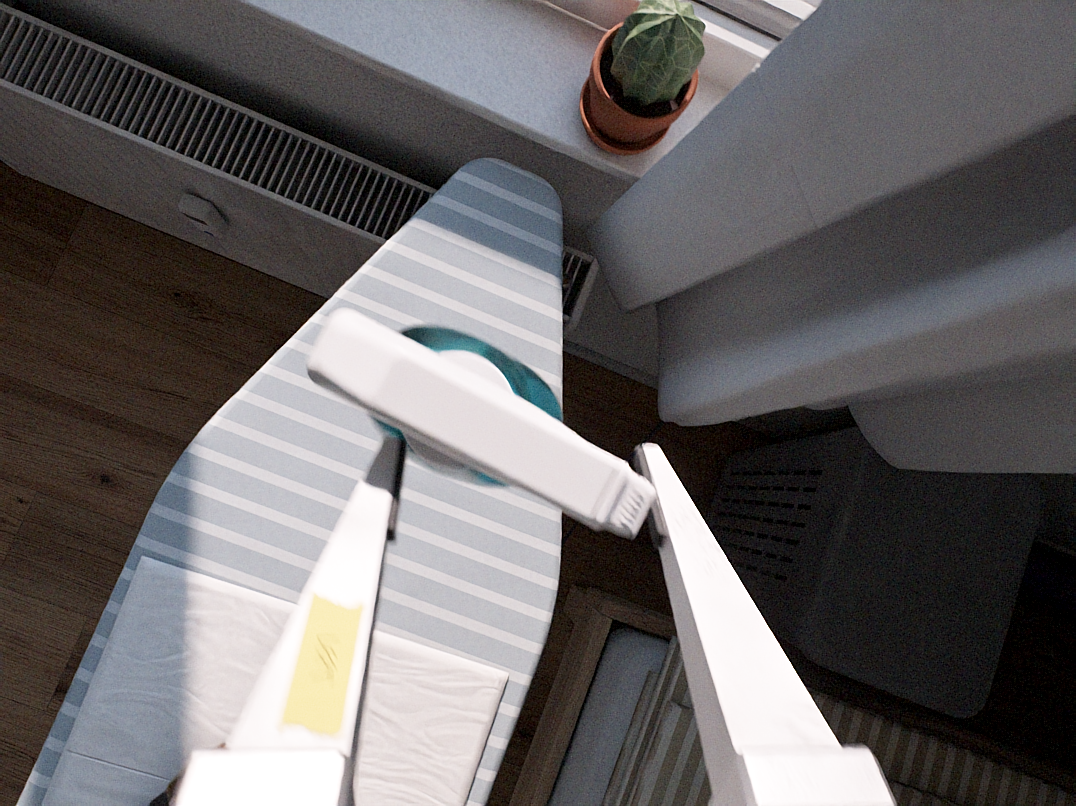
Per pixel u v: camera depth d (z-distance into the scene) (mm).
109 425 1461
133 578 631
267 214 947
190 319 1498
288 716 124
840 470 1114
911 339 369
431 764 654
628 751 1031
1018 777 1029
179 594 635
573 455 170
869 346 402
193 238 1324
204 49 839
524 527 684
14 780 1390
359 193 876
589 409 1600
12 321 1451
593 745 1088
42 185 1478
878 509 1058
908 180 348
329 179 901
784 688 137
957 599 1064
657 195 593
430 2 666
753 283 604
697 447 1628
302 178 897
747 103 438
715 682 137
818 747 128
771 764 122
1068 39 257
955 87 305
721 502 1562
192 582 638
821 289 503
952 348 352
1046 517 1480
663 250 622
